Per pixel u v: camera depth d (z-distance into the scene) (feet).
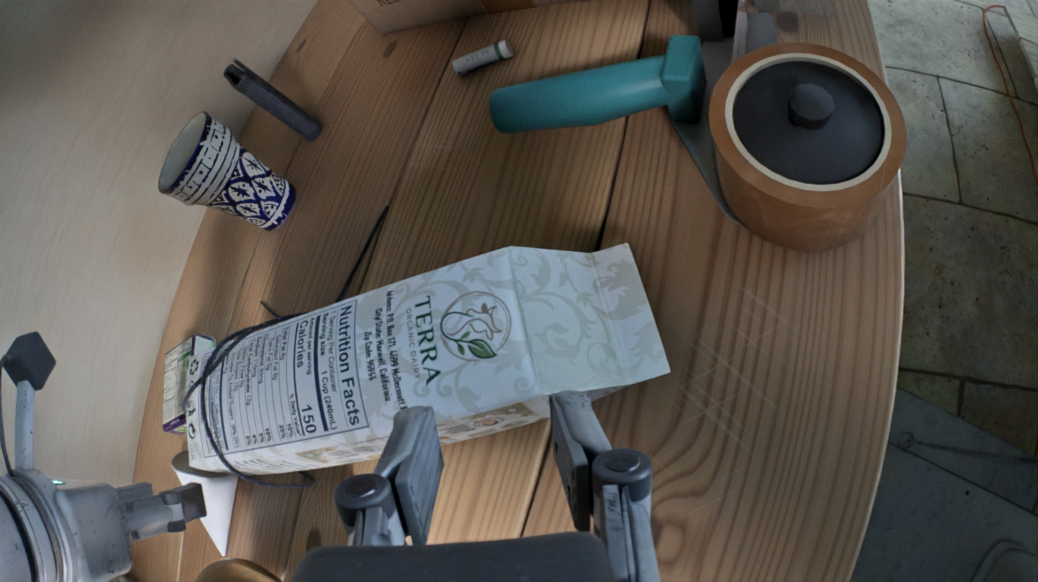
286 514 0.997
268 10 1.768
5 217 0.944
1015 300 2.029
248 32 1.716
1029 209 2.059
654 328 0.682
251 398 0.686
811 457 0.592
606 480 0.333
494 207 0.994
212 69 1.616
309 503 0.975
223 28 1.601
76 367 1.275
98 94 1.195
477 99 1.129
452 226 1.029
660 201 0.832
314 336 0.695
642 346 0.678
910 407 1.949
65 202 1.172
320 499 0.964
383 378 0.635
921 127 2.700
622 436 0.735
